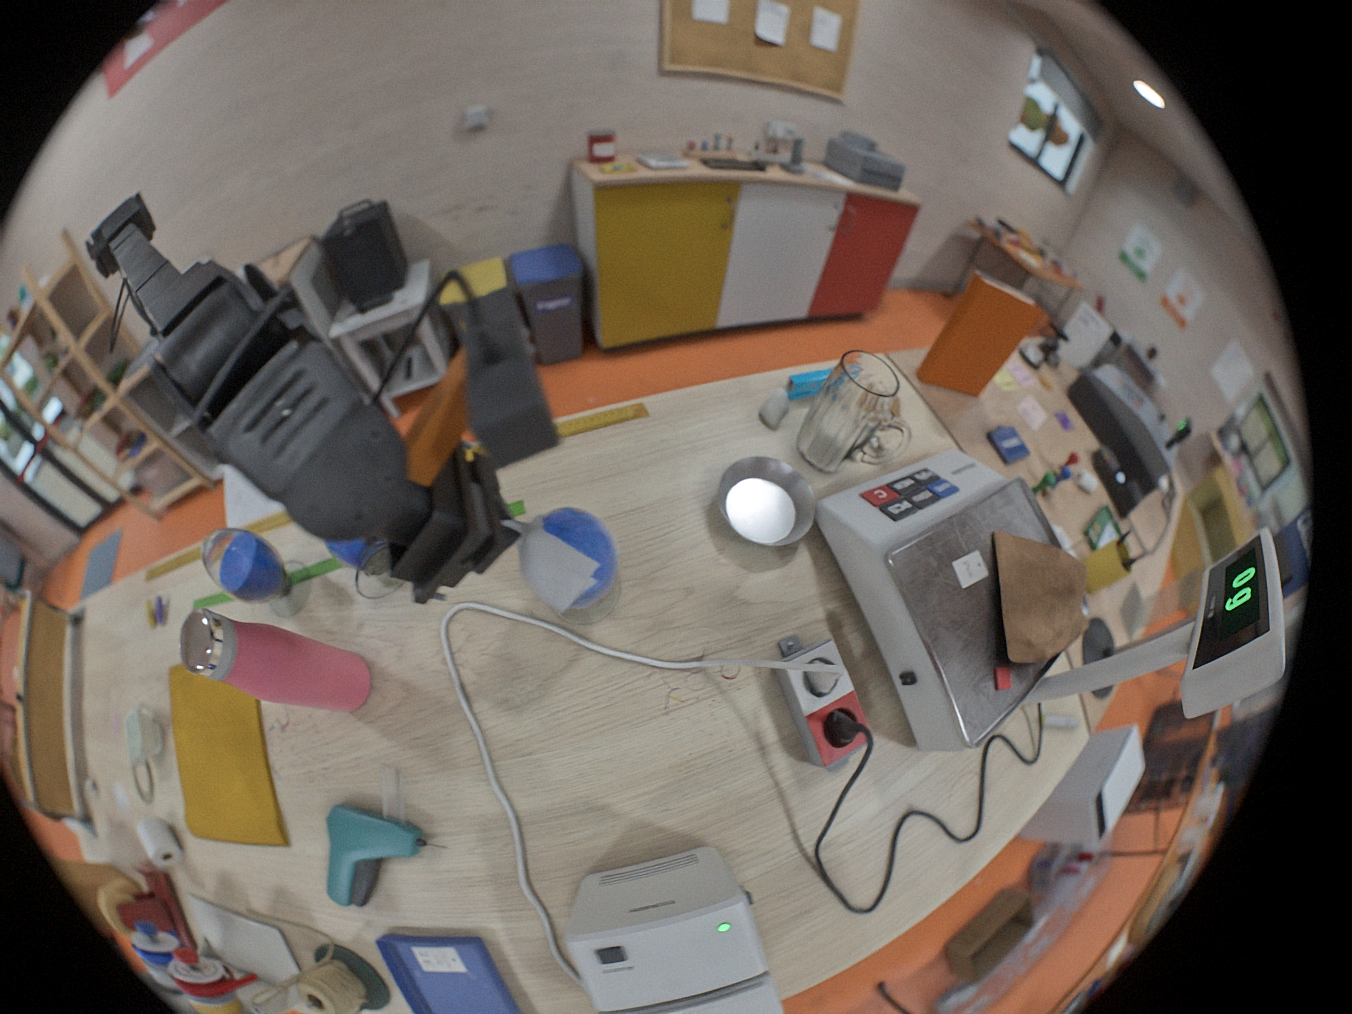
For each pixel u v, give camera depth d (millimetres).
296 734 317
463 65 798
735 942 152
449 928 225
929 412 560
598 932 162
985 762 288
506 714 354
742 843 286
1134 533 428
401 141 973
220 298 107
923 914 203
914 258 2201
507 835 290
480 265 1499
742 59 969
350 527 132
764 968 137
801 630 395
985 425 553
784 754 331
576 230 1594
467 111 956
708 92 1118
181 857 160
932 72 898
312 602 401
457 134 1042
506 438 143
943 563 324
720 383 574
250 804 252
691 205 1280
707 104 1171
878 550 347
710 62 979
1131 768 398
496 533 215
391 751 324
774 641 390
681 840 291
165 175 456
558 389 1795
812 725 311
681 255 1478
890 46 817
